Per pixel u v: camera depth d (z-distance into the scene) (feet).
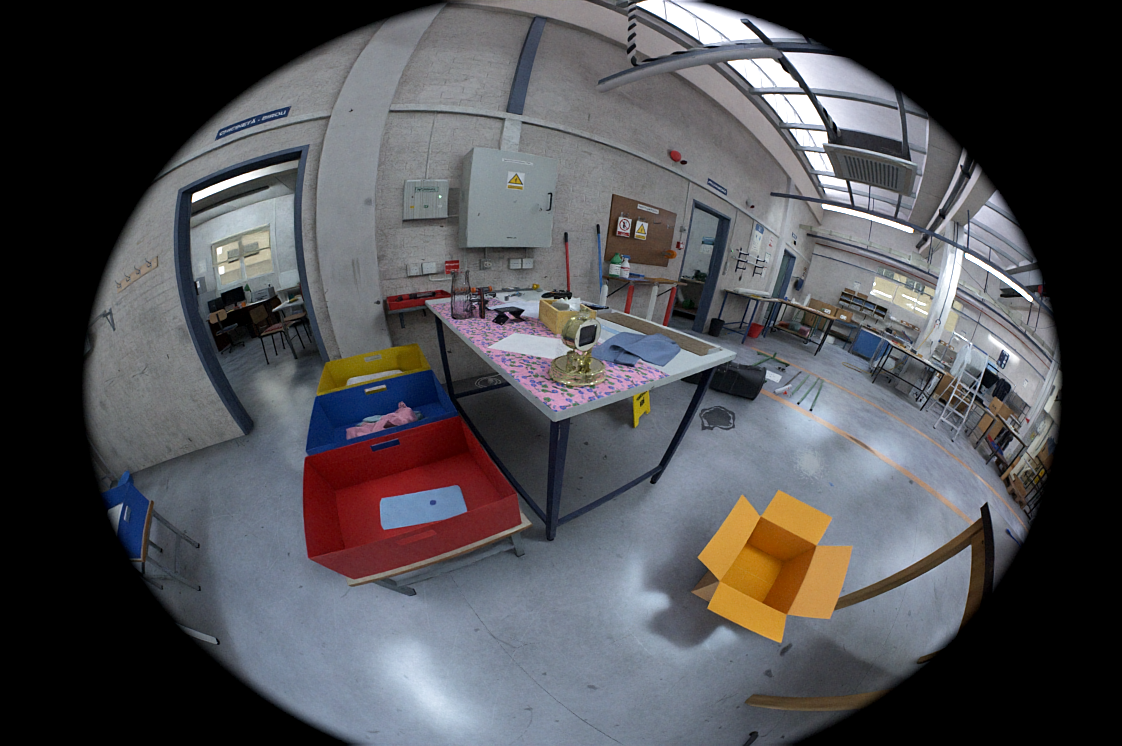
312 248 3.158
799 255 16.670
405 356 4.359
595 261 7.061
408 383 3.401
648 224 7.126
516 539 2.508
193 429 2.559
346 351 4.506
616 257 6.979
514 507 1.966
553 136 4.041
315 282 3.578
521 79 2.370
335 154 2.035
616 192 5.923
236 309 7.602
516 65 1.999
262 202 6.041
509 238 4.858
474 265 5.367
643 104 4.003
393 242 4.082
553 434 1.877
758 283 14.059
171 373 1.829
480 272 5.547
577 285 7.239
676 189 6.796
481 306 2.937
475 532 1.881
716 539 2.370
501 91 2.587
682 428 3.409
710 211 8.465
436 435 2.605
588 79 2.883
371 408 3.236
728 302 12.901
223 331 6.953
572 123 3.923
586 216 6.008
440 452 2.756
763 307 15.814
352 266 3.696
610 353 2.302
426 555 1.703
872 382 9.707
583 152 4.671
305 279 3.400
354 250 3.539
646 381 1.899
